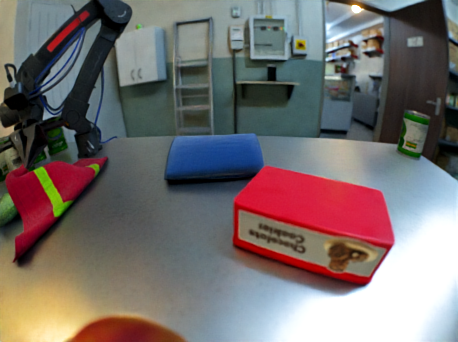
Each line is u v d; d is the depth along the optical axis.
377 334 0.075
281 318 0.103
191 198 0.238
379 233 0.103
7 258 0.111
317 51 1.694
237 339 0.092
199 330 0.098
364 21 3.891
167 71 1.965
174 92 1.917
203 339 0.092
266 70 1.865
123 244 0.164
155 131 2.312
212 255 0.158
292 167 0.310
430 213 0.170
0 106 0.205
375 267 0.104
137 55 1.684
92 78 0.339
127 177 0.292
